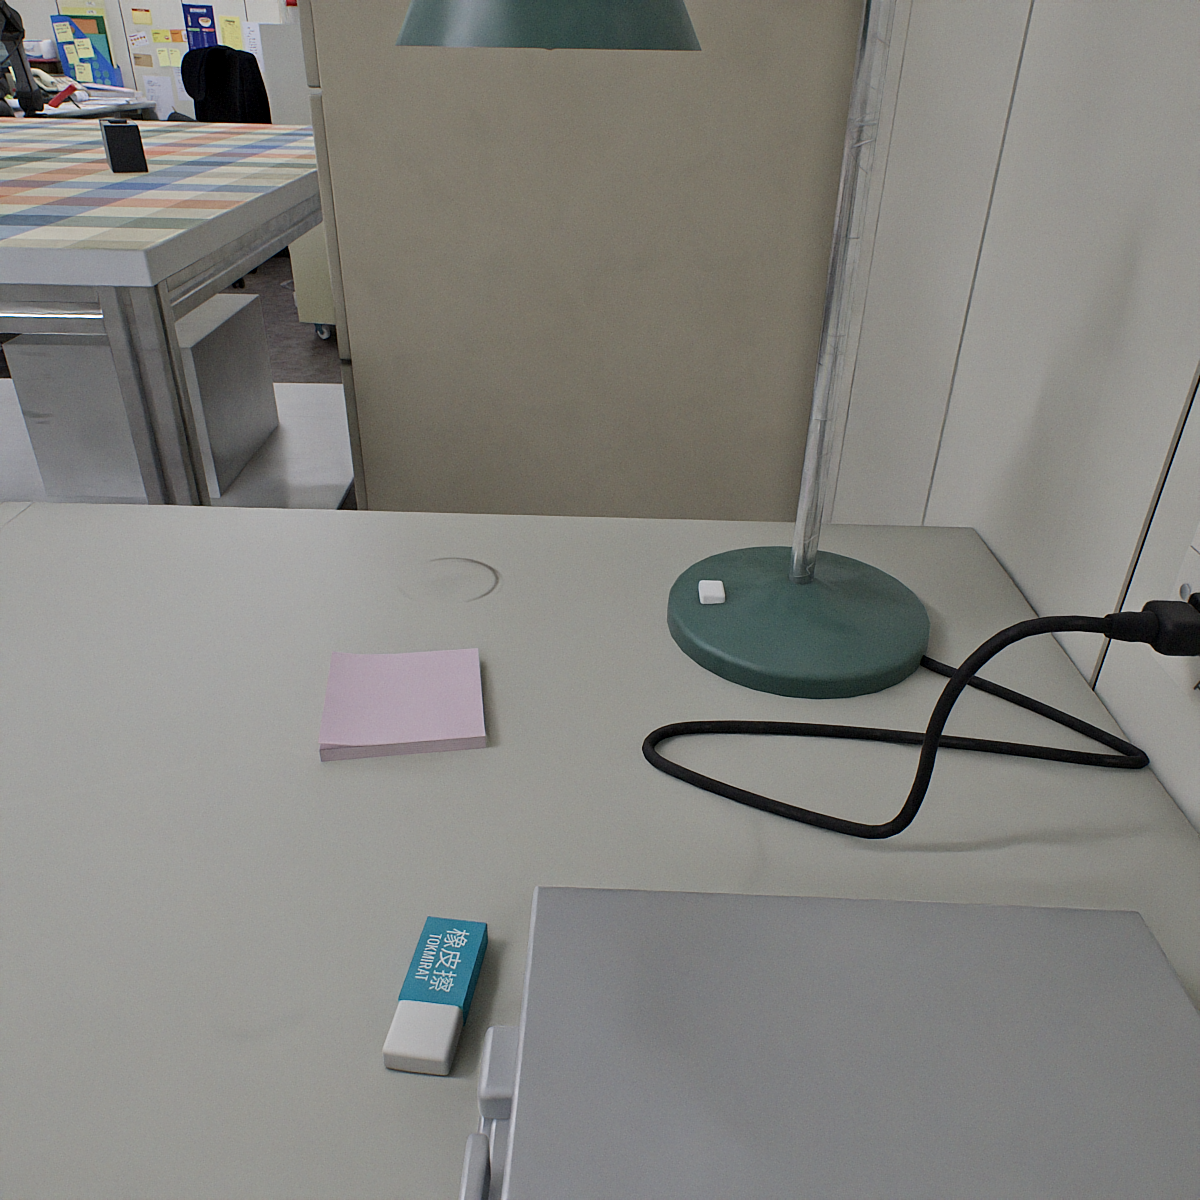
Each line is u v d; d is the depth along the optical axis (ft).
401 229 3.714
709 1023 0.929
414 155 3.581
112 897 1.211
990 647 1.158
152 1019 1.062
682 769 1.422
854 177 1.414
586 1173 0.801
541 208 3.669
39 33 15.250
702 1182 0.798
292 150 5.656
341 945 1.155
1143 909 1.234
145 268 2.971
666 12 1.235
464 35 1.185
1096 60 1.743
